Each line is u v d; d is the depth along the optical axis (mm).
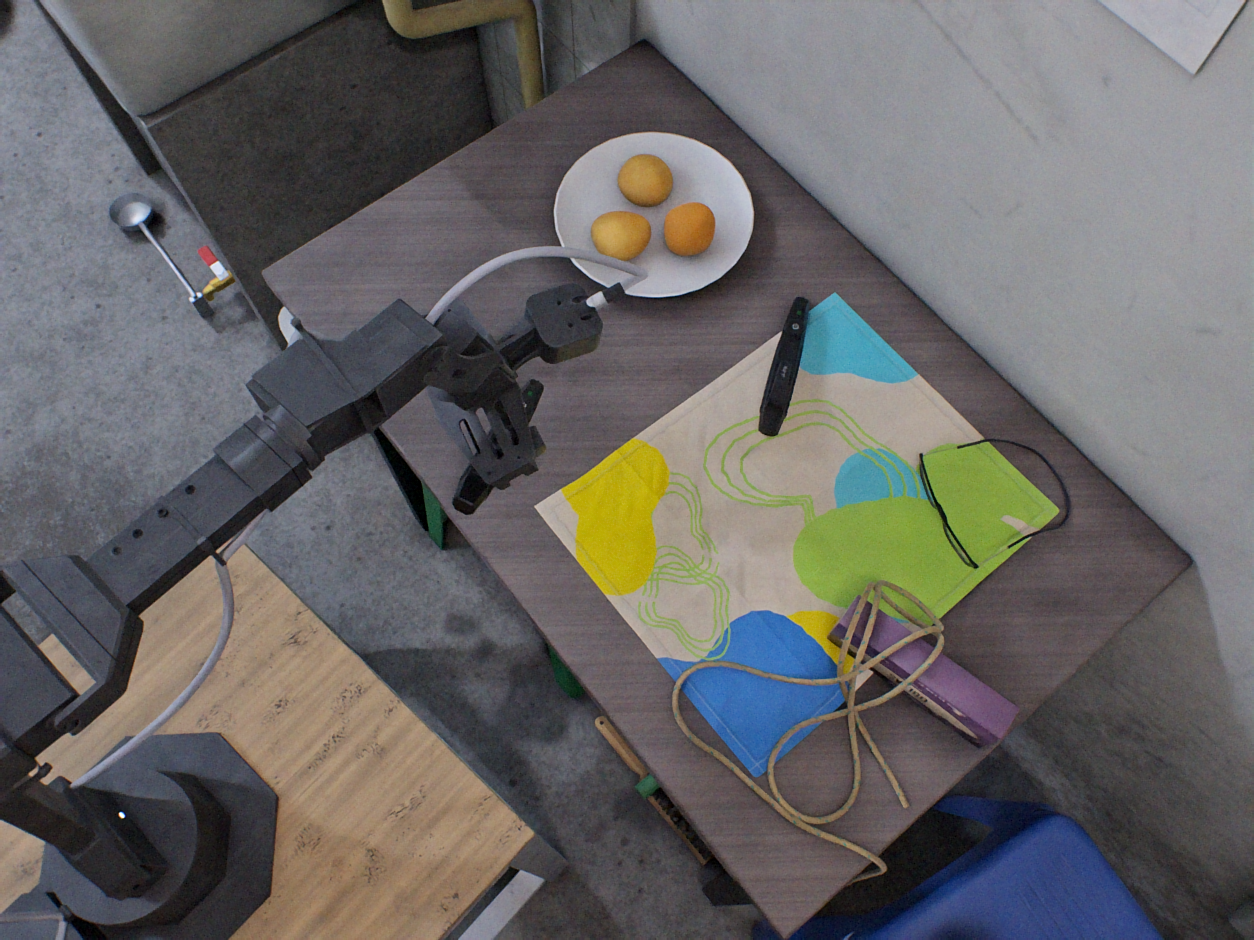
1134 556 979
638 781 1615
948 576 969
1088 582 969
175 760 966
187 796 884
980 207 932
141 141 1978
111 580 607
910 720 919
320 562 1747
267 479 634
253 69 1386
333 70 1475
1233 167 703
